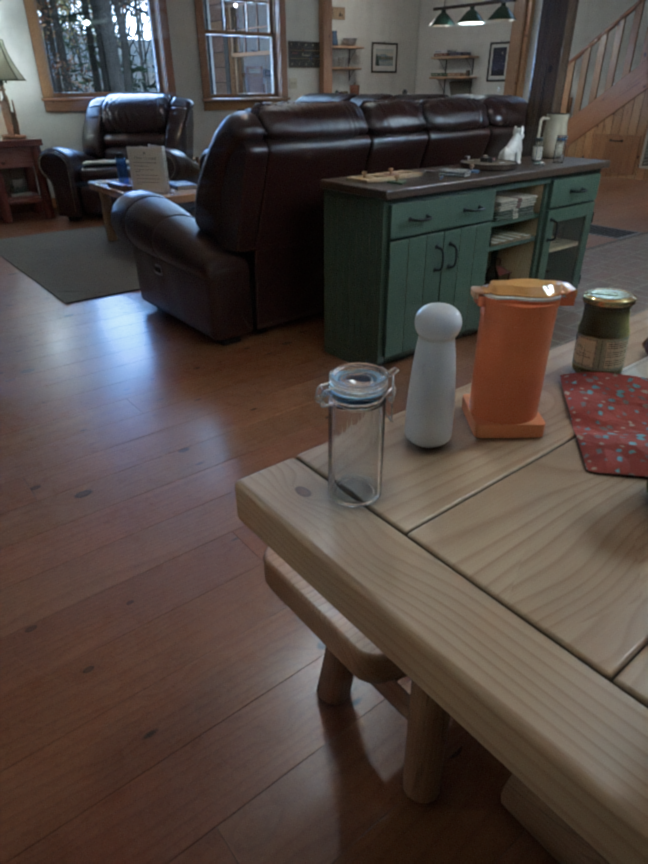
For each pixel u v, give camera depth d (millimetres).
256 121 2375
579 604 444
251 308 2880
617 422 679
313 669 1298
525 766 367
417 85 11332
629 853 321
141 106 5729
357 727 1180
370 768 1109
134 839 1007
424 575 471
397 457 621
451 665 399
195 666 1306
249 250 2712
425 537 511
